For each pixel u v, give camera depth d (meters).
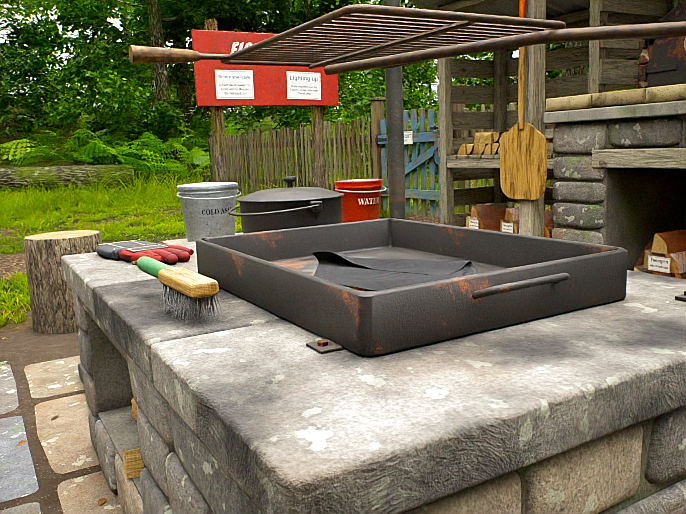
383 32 0.929
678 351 0.707
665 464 0.729
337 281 1.095
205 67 3.334
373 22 0.842
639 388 0.656
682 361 0.689
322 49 1.062
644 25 0.854
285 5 18.259
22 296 3.490
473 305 0.791
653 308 0.887
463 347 0.753
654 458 0.726
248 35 3.427
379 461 0.501
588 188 2.521
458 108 5.505
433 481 0.531
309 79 3.632
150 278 1.263
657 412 0.677
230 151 10.327
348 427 0.551
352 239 1.406
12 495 1.428
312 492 0.473
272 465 0.495
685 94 2.122
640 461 0.710
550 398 0.596
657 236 2.416
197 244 1.218
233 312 0.963
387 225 1.447
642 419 0.665
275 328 0.867
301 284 0.841
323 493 0.478
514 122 4.243
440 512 0.562
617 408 0.642
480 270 1.150
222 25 16.618
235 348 0.786
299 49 1.043
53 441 1.697
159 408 0.887
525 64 2.683
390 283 1.006
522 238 1.103
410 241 1.390
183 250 1.501
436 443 0.528
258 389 0.647
